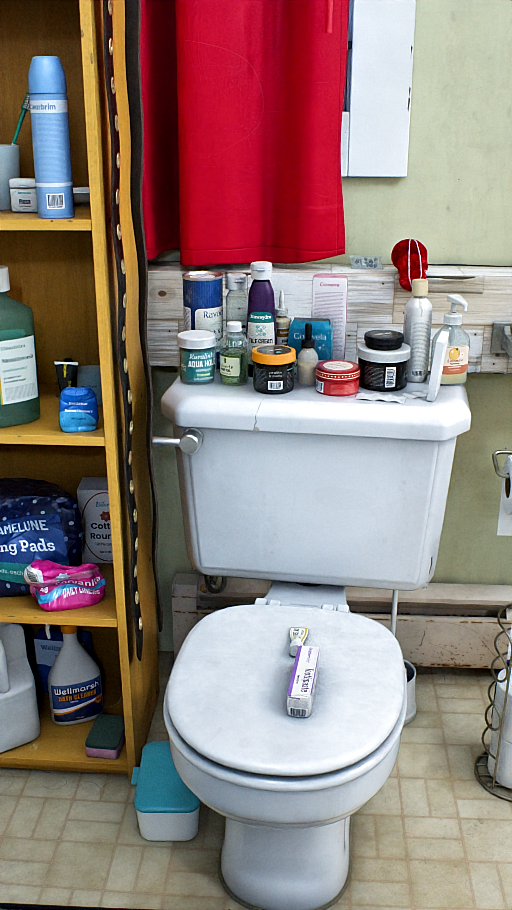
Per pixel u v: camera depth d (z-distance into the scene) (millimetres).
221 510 1583
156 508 1503
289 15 1524
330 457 1507
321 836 1394
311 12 1489
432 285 1646
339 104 1563
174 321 1707
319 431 1471
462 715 1887
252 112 1568
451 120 1632
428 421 1439
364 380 1533
